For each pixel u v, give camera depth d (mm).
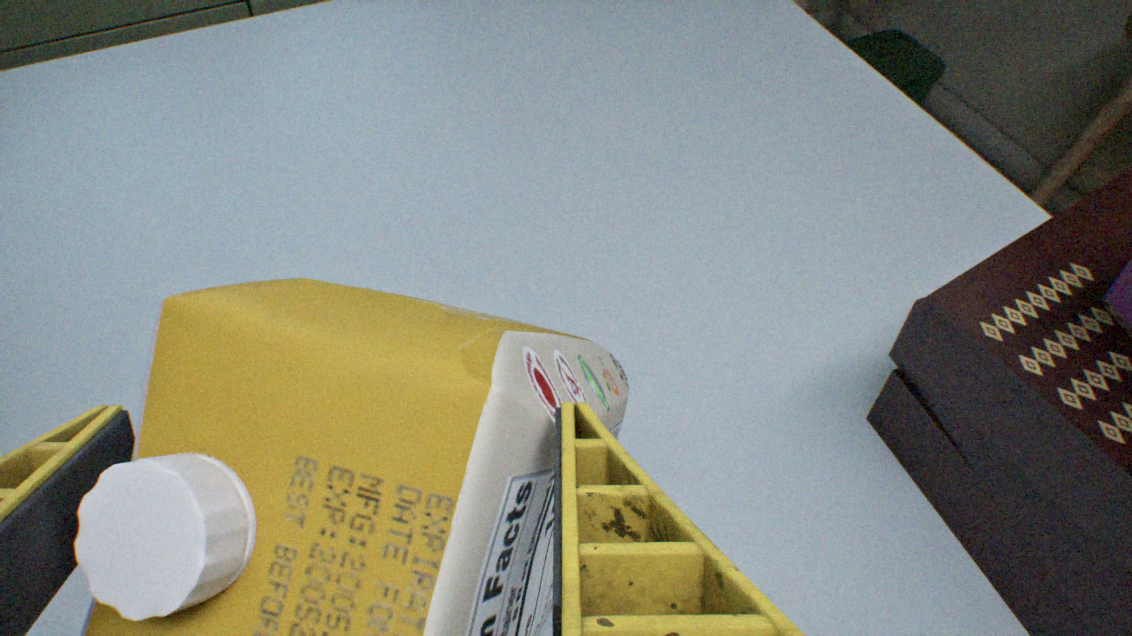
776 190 653
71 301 563
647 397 524
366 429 114
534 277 587
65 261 586
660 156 675
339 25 788
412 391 113
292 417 115
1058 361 360
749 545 462
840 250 612
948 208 644
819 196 649
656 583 96
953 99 2011
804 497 482
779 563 456
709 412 518
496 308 568
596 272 592
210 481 111
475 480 113
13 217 613
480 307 568
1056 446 357
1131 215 403
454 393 112
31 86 716
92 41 933
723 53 773
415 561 114
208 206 625
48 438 120
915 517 476
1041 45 1765
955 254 612
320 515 115
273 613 115
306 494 115
